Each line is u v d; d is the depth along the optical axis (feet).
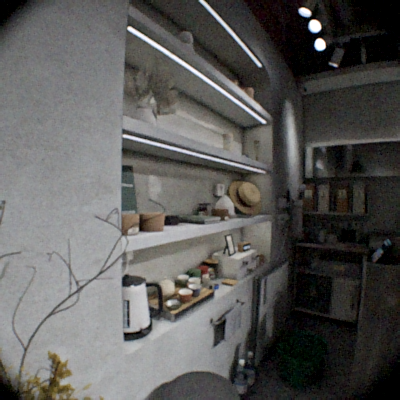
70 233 2.016
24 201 1.707
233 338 4.667
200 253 5.174
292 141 7.988
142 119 3.015
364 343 3.933
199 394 2.588
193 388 2.688
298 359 5.825
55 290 1.902
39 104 1.761
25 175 1.708
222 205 4.922
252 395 4.691
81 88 2.045
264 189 6.417
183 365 3.348
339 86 8.280
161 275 4.199
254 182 6.596
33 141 1.744
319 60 8.382
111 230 2.357
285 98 7.312
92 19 2.065
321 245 7.828
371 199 7.925
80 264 2.093
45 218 1.841
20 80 1.624
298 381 4.997
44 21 1.703
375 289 3.877
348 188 8.409
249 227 6.705
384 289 3.782
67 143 1.973
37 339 1.756
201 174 5.140
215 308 4.044
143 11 3.660
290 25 8.175
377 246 6.754
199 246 5.138
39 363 1.749
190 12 4.011
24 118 1.677
